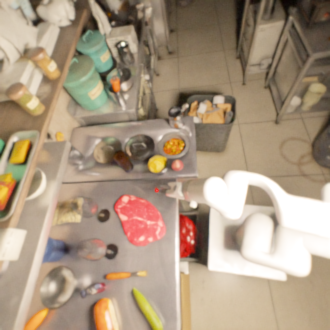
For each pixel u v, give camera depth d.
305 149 1.797
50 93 0.692
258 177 0.550
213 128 1.573
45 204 0.596
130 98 1.331
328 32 1.331
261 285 1.416
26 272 0.516
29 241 0.553
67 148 0.695
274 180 1.725
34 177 0.628
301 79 1.480
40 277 0.890
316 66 1.523
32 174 0.563
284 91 1.812
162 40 2.572
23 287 0.501
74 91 1.188
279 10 1.823
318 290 1.350
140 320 0.752
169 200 0.941
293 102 1.832
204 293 1.456
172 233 0.872
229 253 0.943
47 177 0.639
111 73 1.353
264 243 0.665
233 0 3.027
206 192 0.532
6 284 0.512
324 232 0.457
